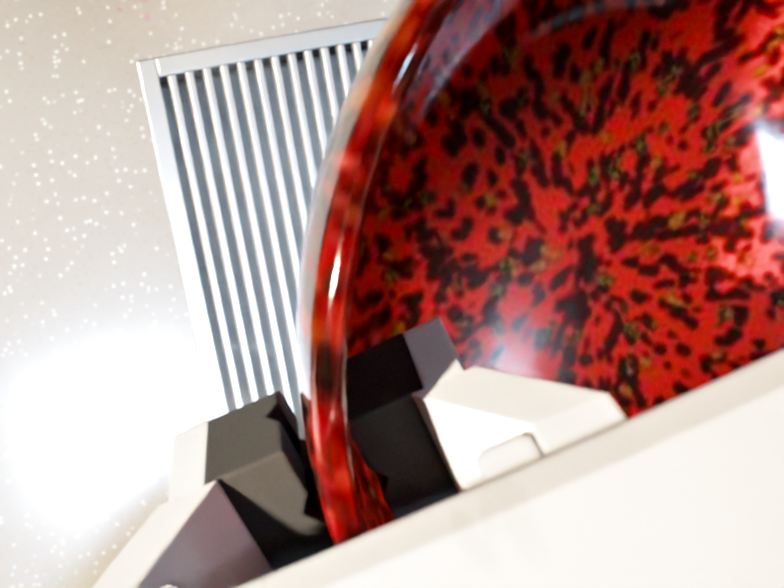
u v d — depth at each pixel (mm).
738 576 56
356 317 136
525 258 154
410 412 109
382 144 90
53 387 413
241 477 111
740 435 66
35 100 387
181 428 434
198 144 448
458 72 135
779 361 71
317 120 425
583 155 152
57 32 384
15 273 399
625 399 165
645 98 152
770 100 156
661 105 153
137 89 399
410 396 108
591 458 71
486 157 145
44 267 402
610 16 143
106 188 403
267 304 435
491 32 134
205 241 421
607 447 72
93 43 389
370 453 111
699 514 62
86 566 434
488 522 70
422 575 69
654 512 64
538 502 70
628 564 61
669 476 66
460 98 138
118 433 426
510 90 142
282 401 123
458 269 148
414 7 89
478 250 149
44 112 389
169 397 430
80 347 414
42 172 394
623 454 70
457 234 146
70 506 426
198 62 404
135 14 392
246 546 113
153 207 411
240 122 451
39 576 428
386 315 141
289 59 416
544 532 67
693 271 165
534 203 151
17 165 391
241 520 113
